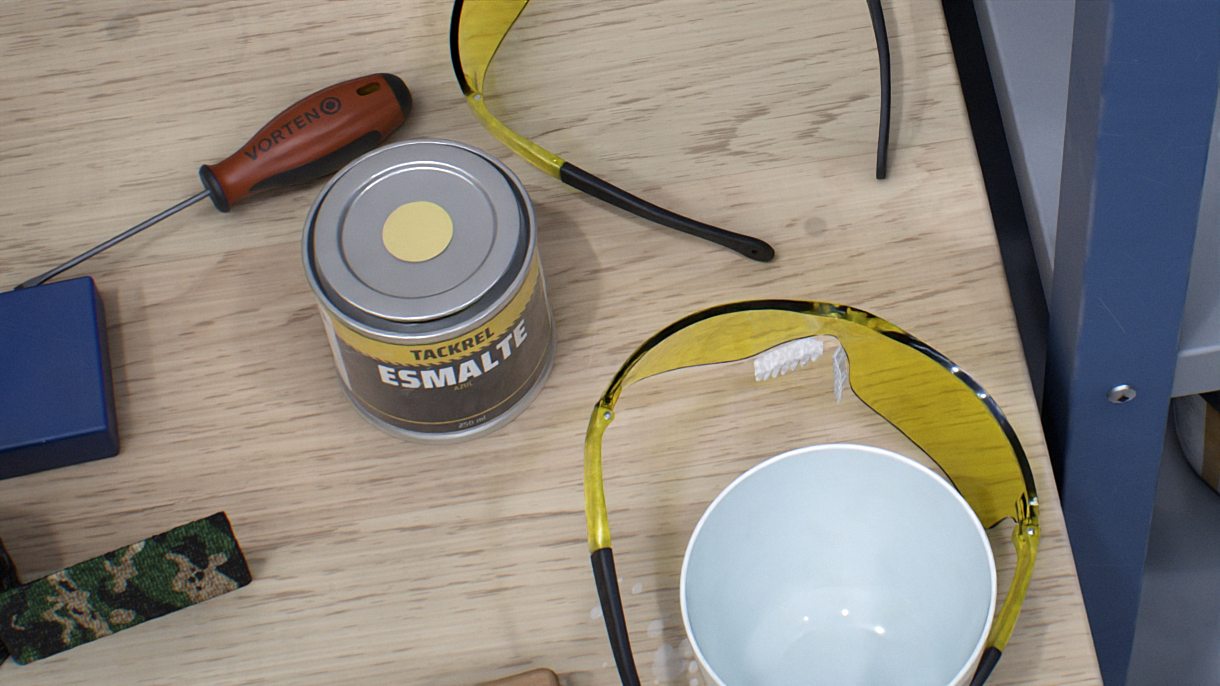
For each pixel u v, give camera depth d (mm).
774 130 1080
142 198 1067
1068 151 938
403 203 978
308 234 975
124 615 969
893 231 1056
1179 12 837
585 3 1111
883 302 1040
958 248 1052
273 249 1055
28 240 1058
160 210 1064
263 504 1001
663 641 972
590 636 973
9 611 940
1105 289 956
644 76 1093
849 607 964
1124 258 942
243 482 1005
